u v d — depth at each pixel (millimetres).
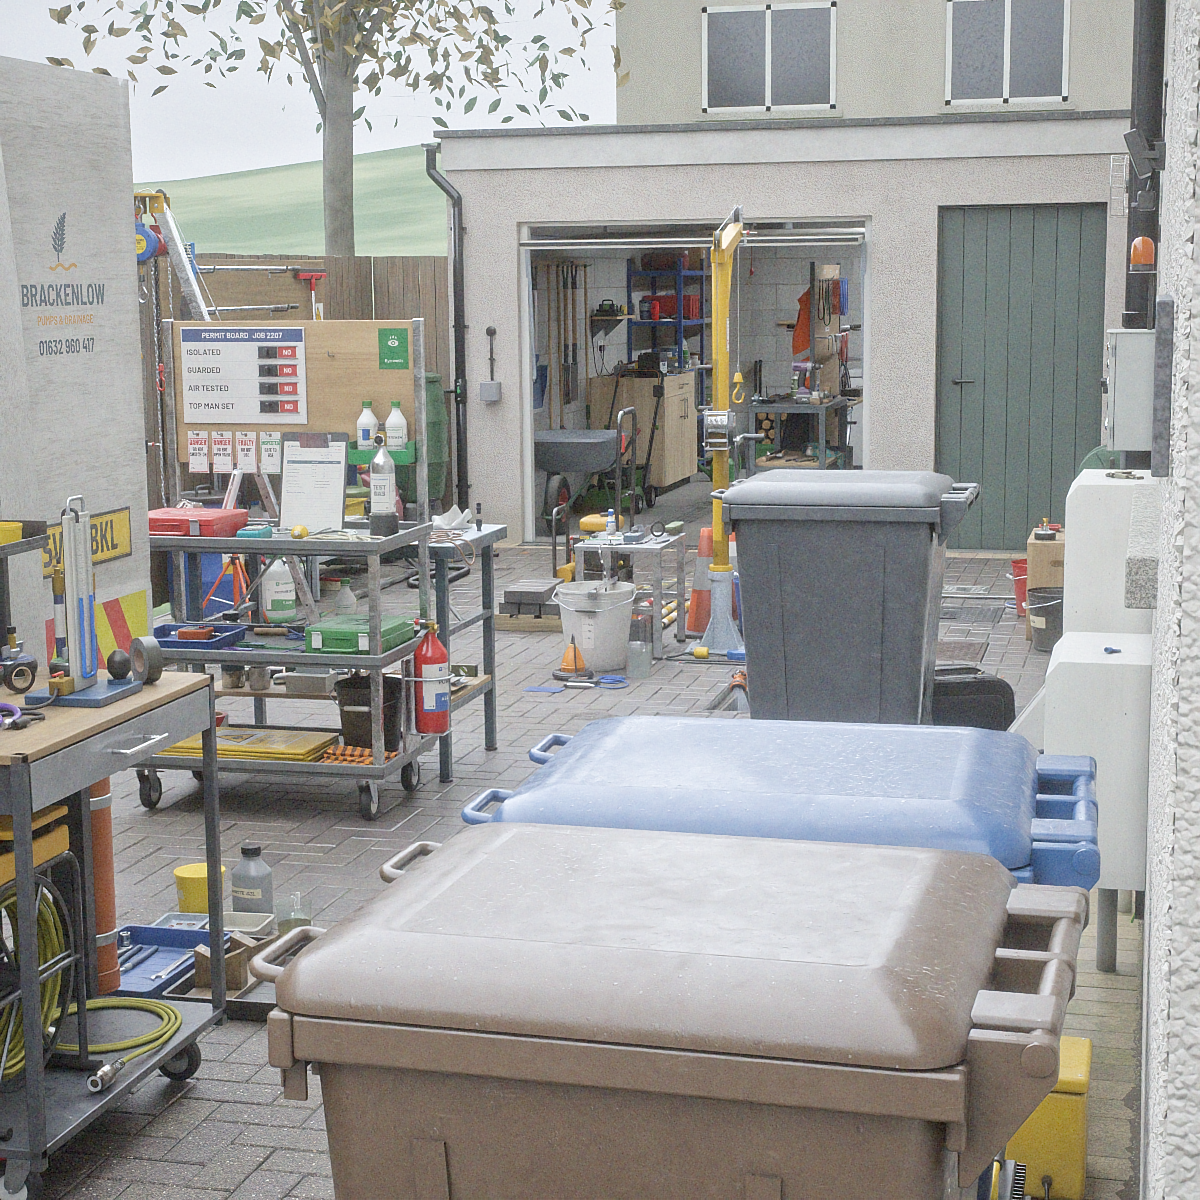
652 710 8259
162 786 7110
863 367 12929
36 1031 3738
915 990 1894
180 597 7095
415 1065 1973
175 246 9220
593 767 2739
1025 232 12548
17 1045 4041
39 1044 3749
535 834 2413
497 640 9910
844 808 2532
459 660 9394
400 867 2425
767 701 6533
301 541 6447
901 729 2945
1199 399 1158
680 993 1911
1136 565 3088
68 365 5238
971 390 12762
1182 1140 1222
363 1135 2028
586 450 13869
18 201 4991
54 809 3966
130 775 7277
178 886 5622
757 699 6541
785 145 12697
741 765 2741
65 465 5223
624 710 8265
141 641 4269
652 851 2336
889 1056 1844
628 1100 1944
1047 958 2080
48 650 5166
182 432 7018
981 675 7202
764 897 2159
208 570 10483
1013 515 12812
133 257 5540
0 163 4632
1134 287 7737
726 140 12779
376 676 6466
